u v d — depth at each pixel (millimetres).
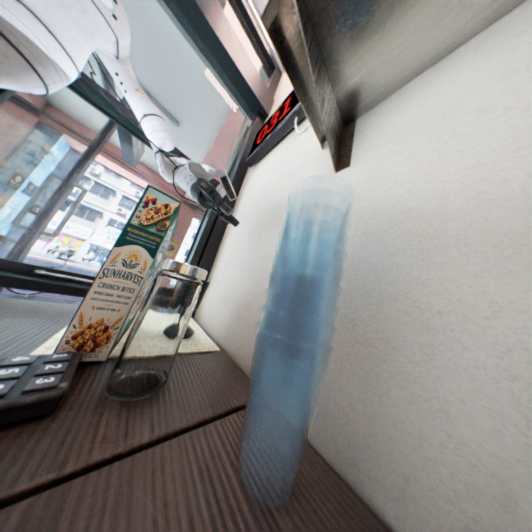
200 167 389
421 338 143
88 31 299
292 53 256
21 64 252
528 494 90
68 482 95
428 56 226
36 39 256
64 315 321
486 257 132
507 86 162
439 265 152
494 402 107
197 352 314
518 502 91
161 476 110
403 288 166
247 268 434
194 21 629
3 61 238
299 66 268
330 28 225
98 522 84
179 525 90
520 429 98
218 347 372
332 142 287
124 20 334
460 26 199
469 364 120
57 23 270
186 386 208
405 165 211
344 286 213
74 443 115
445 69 217
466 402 115
